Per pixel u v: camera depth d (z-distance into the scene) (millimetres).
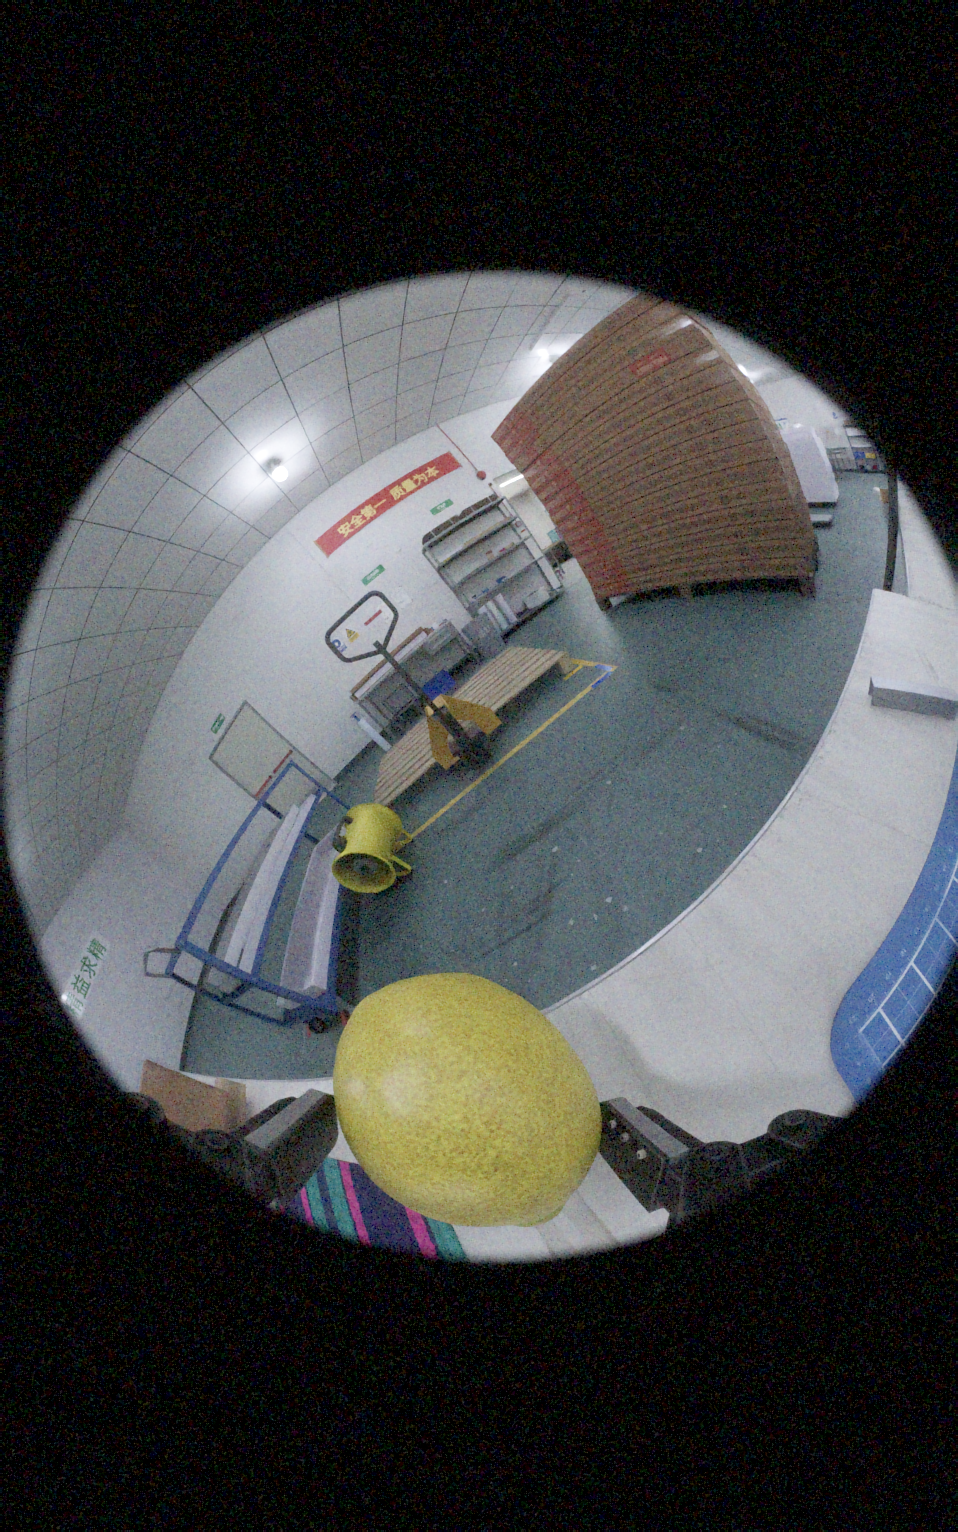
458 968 908
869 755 75
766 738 743
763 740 748
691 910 112
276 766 4100
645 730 1162
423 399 1644
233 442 706
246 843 4415
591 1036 96
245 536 2053
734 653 1075
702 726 971
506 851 1194
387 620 3736
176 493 669
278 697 3652
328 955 1051
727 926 95
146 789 3106
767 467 501
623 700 1397
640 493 1247
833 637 669
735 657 1057
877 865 51
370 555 3221
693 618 1484
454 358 1024
